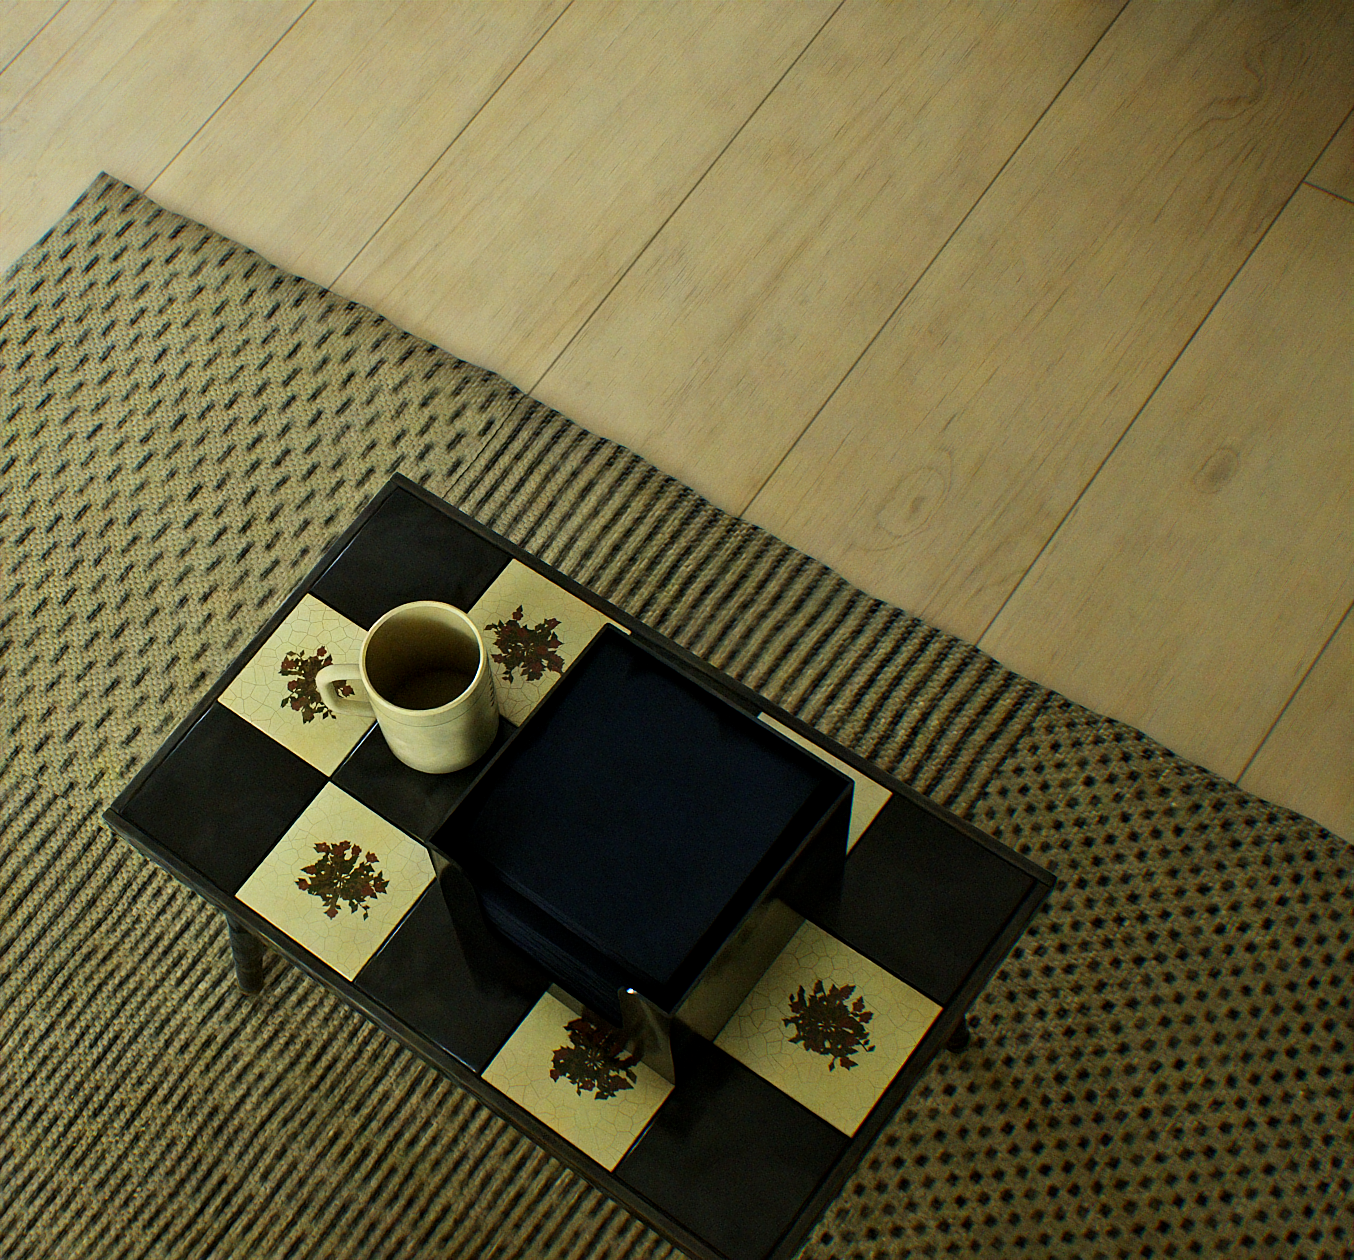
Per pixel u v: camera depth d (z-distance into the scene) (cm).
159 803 160.8
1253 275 210.6
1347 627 194.2
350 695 162.1
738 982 143.0
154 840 159.8
